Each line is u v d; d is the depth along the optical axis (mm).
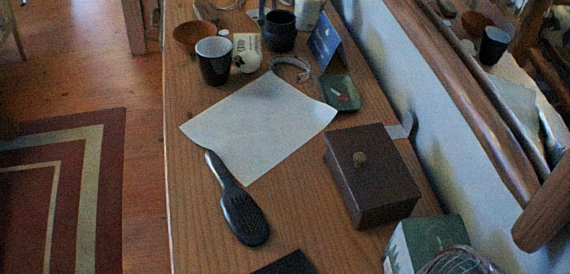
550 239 505
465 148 724
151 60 2475
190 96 984
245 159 864
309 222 772
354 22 1185
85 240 1660
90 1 2990
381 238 752
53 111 2171
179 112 948
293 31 1073
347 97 988
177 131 910
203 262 711
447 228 620
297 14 1146
